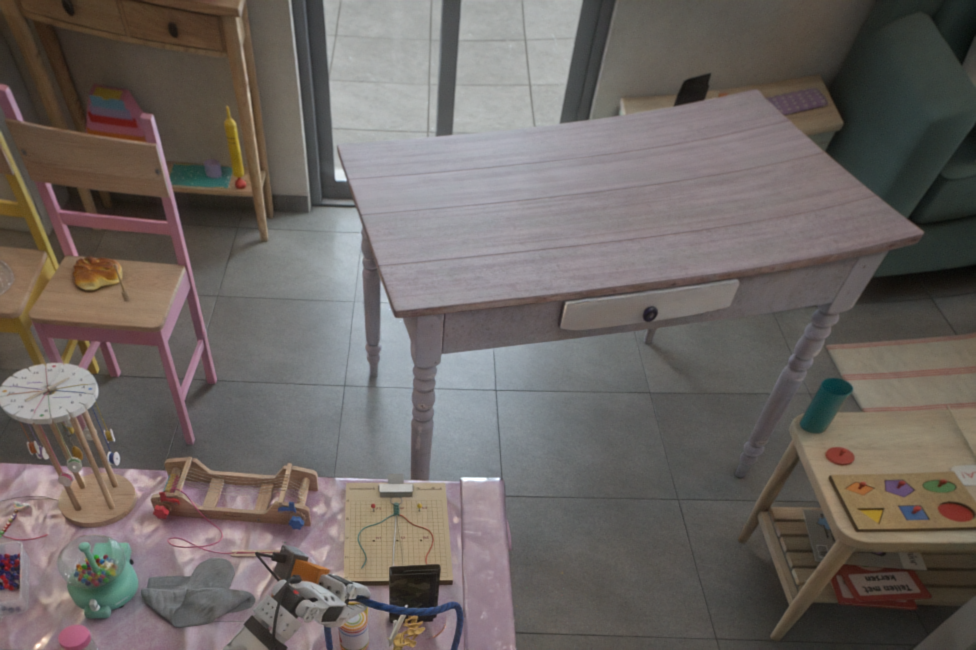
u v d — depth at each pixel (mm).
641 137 2363
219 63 3289
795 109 3152
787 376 2282
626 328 1997
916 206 2928
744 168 2231
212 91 3359
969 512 1848
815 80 3281
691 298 1950
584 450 2692
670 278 1903
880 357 3003
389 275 1901
